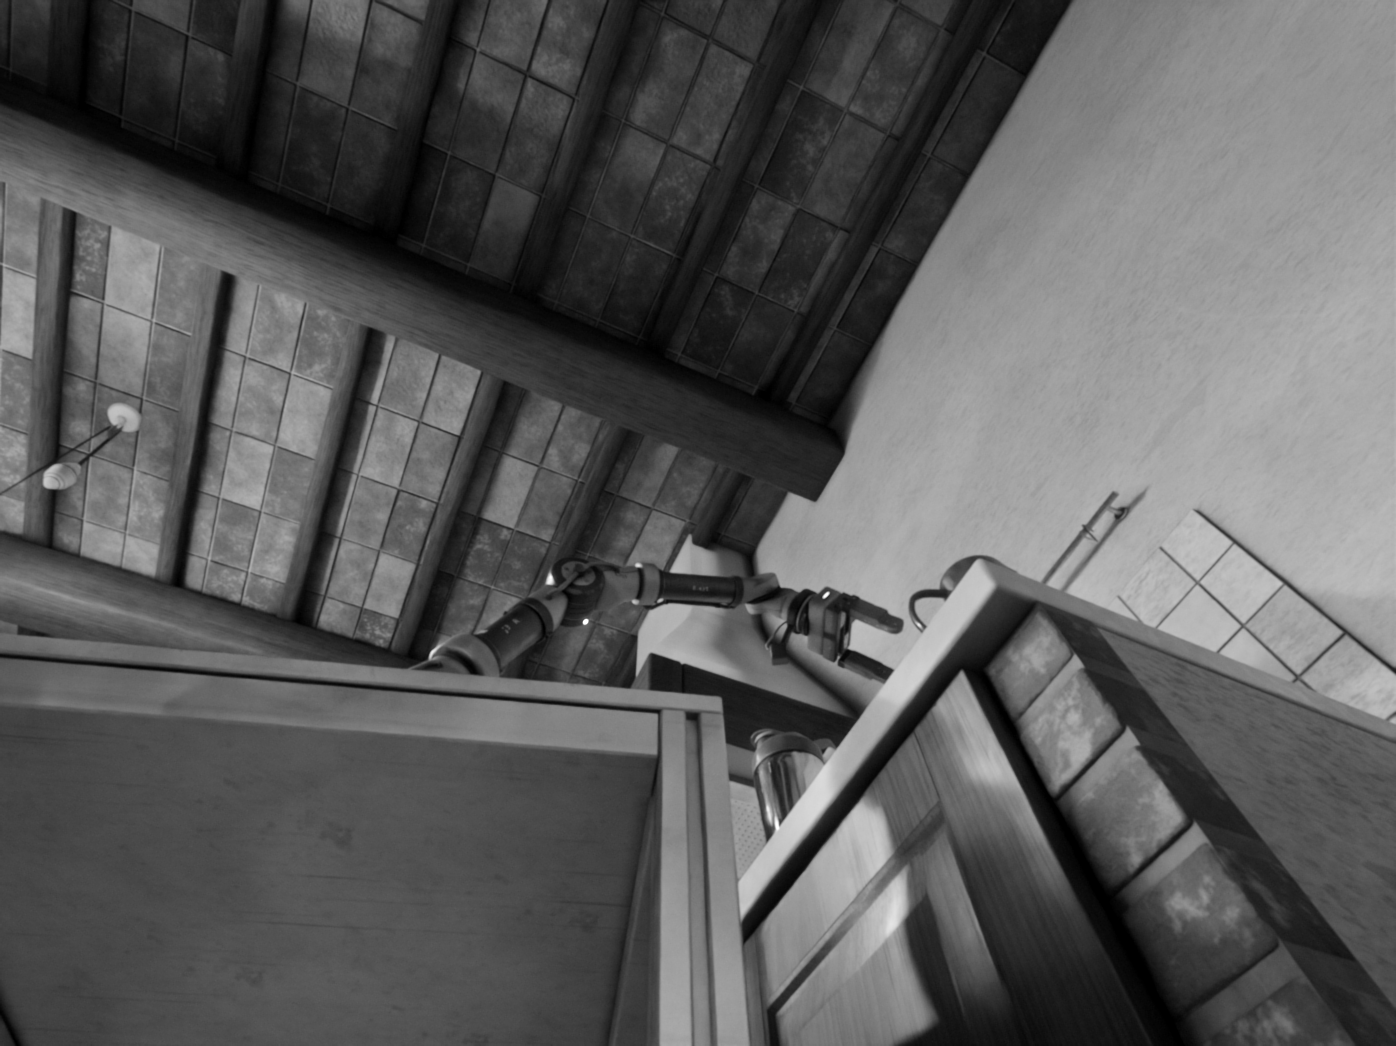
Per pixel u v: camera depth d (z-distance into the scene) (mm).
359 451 2809
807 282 2565
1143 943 397
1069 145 1922
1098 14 2024
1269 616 1001
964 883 517
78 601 2742
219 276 2433
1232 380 1204
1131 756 442
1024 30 2235
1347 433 1003
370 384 2687
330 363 2649
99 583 2830
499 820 528
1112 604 1253
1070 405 1553
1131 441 1359
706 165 2382
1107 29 1953
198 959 593
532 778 456
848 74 2276
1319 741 573
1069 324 1654
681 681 1670
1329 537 977
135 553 2987
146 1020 630
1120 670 524
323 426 2694
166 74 2223
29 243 2432
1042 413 1630
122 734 430
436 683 473
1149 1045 359
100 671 446
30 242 2431
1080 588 1346
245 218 2147
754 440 2522
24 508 2807
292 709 442
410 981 615
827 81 2283
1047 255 1834
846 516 2369
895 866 584
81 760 490
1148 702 497
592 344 2375
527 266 2445
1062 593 605
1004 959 454
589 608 1034
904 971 531
